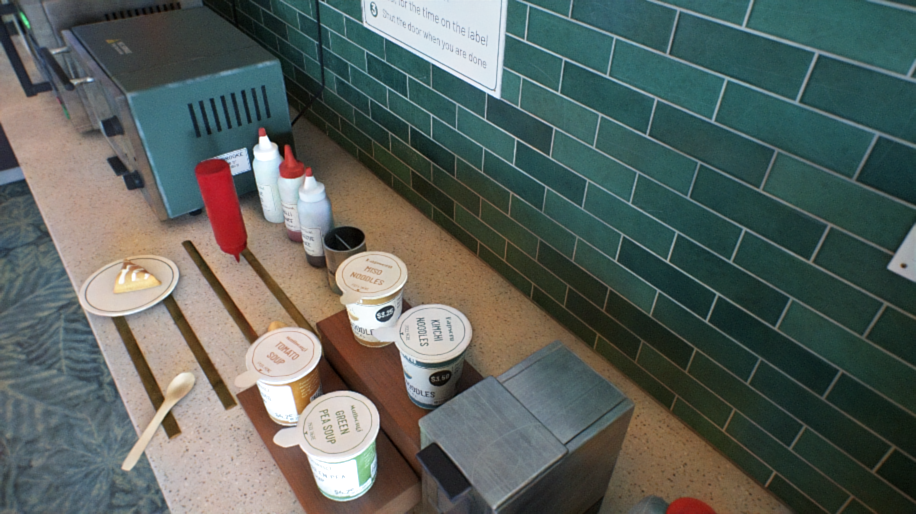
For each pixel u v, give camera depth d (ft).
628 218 2.655
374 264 2.588
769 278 2.215
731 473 2.679
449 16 3.088
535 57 2.733
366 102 4.213
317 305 3.442
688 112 2.217
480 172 3.428
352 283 2.489
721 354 2.532
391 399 2.466
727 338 2.475
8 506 5.585
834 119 1.834
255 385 2.751
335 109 4.670
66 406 6.434
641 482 2.634
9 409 6.395
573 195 2.881
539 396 2.070
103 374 6.770
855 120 1.790
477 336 3.282
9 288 7.818
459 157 3.541
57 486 5.739
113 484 5.762
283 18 4.792
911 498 2.112
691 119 2.219
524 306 3.472
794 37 1.836
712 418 2.717
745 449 2.632
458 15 3.028
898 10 1.611
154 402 2.895
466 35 3.038
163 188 3.755
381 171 4.443
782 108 1.943
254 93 3.799
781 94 1.929
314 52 4.577
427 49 3.354
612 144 2.565
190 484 2.584
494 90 3.019
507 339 3.269
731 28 1.976
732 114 2.085
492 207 3.466
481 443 1.882
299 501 2.330
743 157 2.113
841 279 2.005
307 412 2.251
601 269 2.924
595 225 2.839
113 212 4.097
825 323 2.110
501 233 3.495
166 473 2.622
